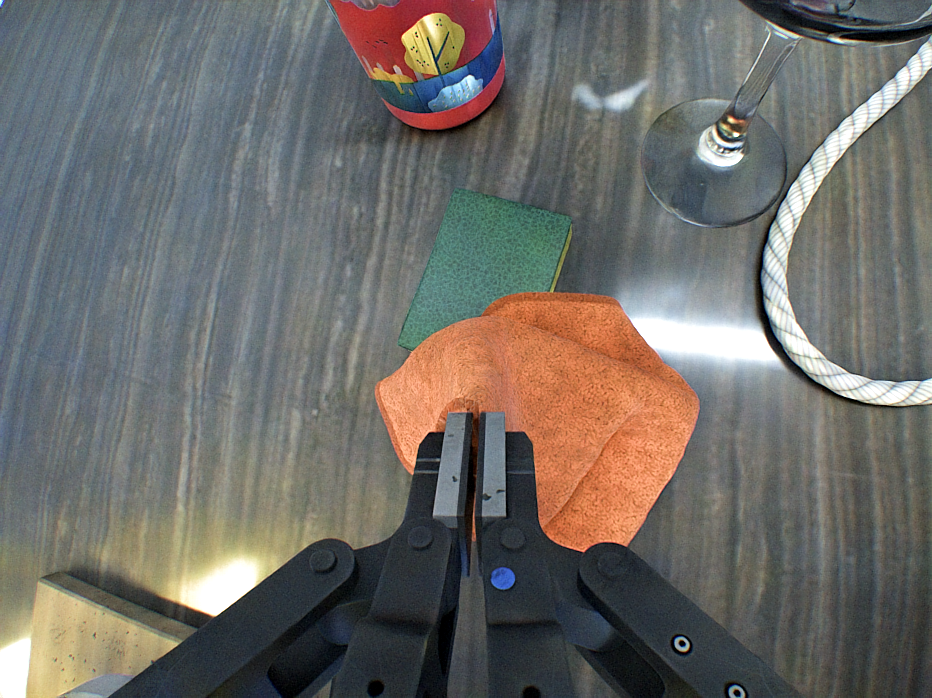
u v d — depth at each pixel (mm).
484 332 184
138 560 249
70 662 227
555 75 255
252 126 285
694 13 248
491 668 68
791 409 206
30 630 254
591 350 203
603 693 199
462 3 184
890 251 209
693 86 240
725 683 67
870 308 207
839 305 210
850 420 201
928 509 188
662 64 245
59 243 299
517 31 264
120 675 220
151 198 290
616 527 203
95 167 305
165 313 272
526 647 70
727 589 198
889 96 211
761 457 205
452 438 121
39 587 238
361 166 266
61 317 288
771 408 208
